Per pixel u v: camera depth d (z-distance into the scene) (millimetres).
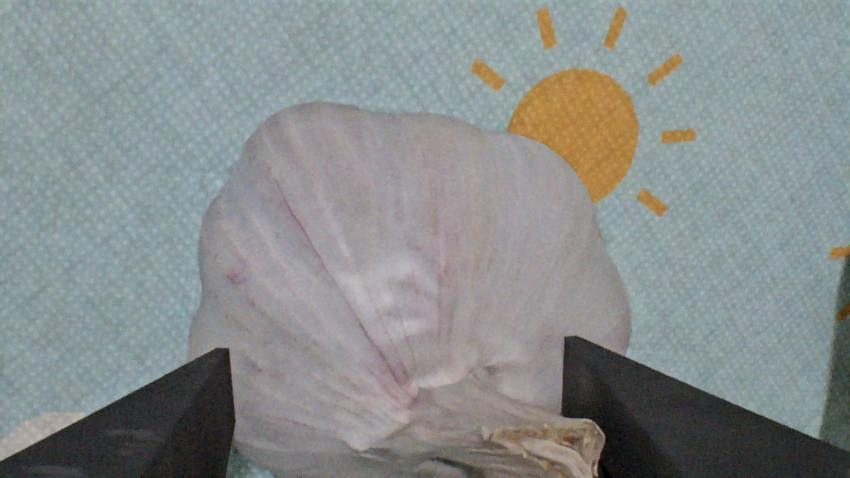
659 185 225
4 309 190
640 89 220
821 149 236
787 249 237
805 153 235
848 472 122
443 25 205
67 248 191
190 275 199
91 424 139
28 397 194
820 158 236
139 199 194
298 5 196
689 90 223
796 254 238
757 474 123
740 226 233
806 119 233
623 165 222
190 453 146
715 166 228
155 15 189
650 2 217
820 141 235
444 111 209
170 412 144
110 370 198
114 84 189
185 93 193
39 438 196
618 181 223
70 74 186
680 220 228
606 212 223
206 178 197
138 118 191
